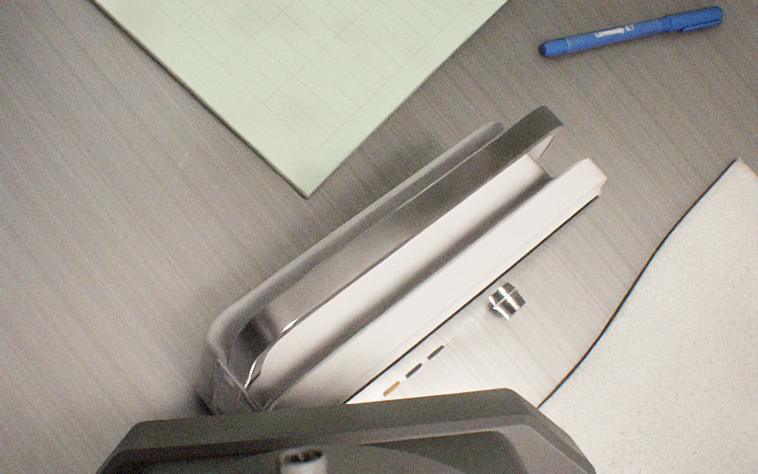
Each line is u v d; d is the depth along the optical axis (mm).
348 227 367
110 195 445
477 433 210
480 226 379
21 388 408
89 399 415
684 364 505
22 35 456
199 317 441
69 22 465
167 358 431
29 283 422
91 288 430
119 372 423
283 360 341
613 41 554
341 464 144
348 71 496
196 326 439
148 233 446
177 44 473
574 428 473
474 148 393
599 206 523
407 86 504
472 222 379
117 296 433
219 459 208
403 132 501
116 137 455
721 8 599
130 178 451
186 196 456
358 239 331
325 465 128
